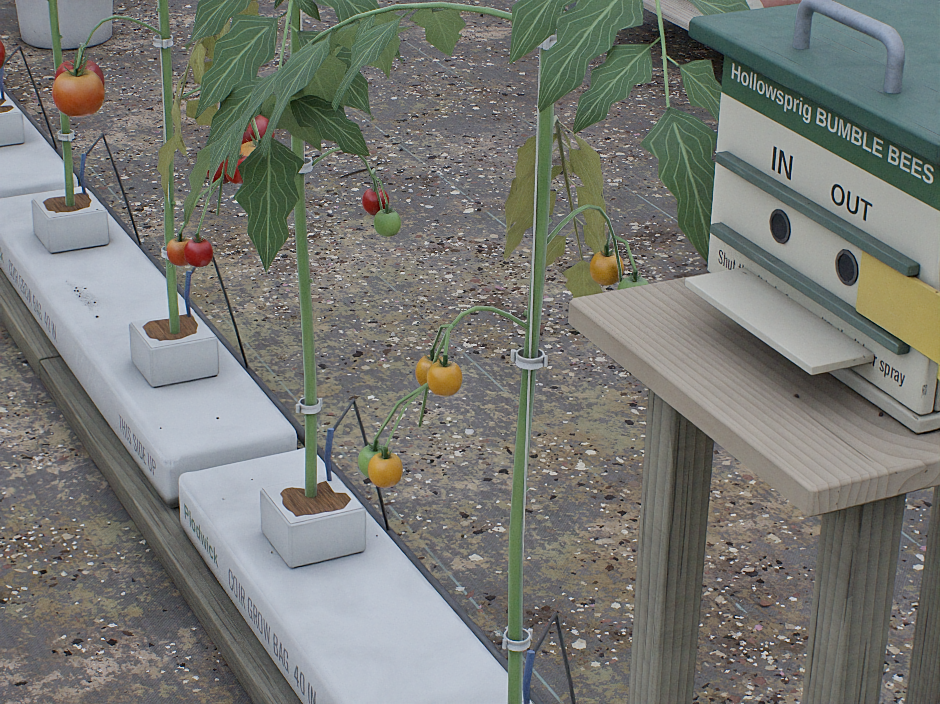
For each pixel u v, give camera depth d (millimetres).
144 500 2713
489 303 3409
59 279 3147
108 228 3262
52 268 3185
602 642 2500
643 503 1398
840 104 1140
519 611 1928
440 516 2769
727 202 1303
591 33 1423
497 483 2855
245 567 2410
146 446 2717
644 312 1314
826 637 1217
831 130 1186
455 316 3359
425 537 2718
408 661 2232
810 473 1124
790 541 2728
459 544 2703
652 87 4471
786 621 2552
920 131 1084
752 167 1265
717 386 1219
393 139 4131
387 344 3257
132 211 3748
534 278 1783
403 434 2981
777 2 4391
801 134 1215
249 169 1882
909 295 1137
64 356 3048
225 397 2797
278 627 2316
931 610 1558
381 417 3028
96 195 3665
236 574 2431
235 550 2442
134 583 2599
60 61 3141
